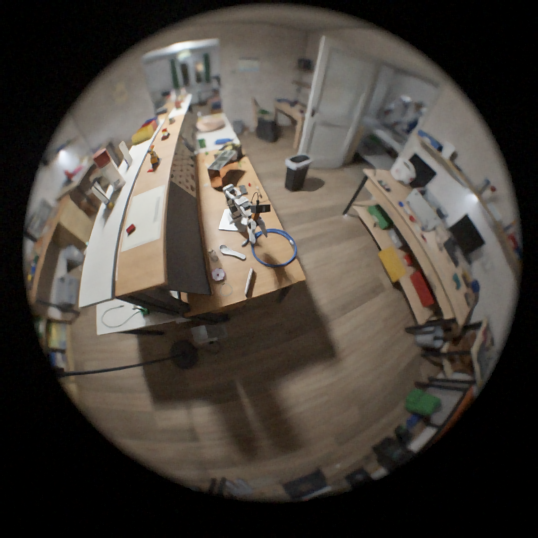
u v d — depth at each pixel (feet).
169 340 3.874
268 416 3.110
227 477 1.764
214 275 2.484
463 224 2.877
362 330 4.463
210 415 2.948
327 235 6.104
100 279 0.929
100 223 1.198
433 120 2.714
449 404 1.871
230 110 8.834
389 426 2.670
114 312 1.979
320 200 7.020
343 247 5.906
